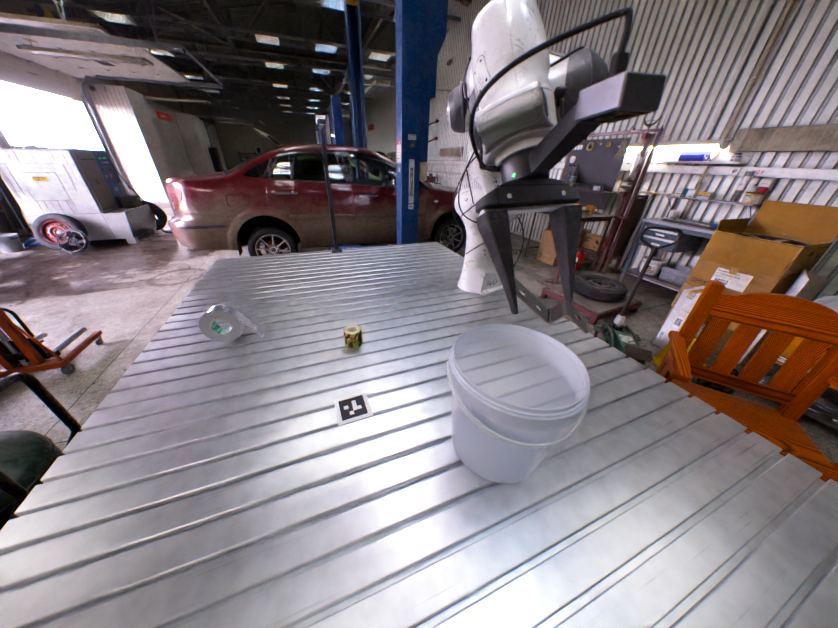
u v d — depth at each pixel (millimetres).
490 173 846
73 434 784
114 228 4347
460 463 478
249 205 3056
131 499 401
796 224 2009
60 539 355
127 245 4472
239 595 324
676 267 3196
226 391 594
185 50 5291
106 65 6121
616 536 377
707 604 317
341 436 505
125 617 296
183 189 2819
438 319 902
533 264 4131
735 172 2711
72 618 293
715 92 2778
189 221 2954
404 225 3215
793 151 2362
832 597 322
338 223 3489
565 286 341
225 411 547
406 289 1099
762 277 1919
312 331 811
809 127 2243
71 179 3910
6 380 629
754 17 2467
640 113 207
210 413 542
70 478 423
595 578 337
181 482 425
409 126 2726
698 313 1137
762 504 416
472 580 333
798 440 992
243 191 2982
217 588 320
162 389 593
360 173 5413
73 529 369
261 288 1069
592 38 3825
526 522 390
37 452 735
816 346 989
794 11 2250
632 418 558
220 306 724
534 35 281
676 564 350
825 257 2323
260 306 939
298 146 3151
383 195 3534
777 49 2371
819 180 2281
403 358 720
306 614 304
